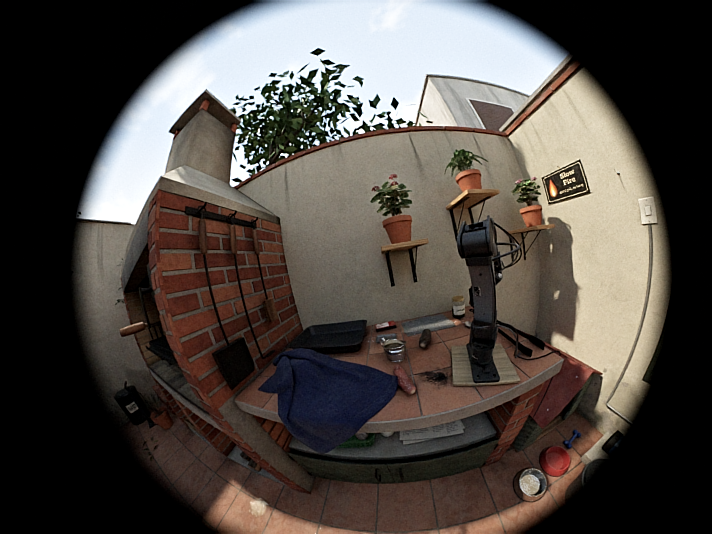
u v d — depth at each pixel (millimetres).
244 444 258
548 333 670
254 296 579
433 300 843
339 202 816
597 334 293
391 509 249
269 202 846
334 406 325
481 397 254
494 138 658
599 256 292
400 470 324
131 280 286
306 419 283
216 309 348
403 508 246
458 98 1628
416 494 310
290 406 311
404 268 834
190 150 432
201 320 310
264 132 1830
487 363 323
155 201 169
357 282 864
